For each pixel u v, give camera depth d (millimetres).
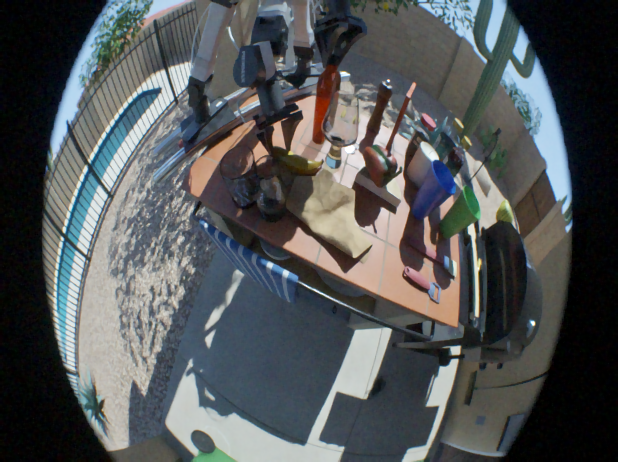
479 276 406
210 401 809
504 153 1929
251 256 369
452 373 916
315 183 375
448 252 381
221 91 675
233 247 376
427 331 874
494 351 305
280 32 248
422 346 728
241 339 1031
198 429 679
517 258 241
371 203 418
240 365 959
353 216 371
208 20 216
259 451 702
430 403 835
